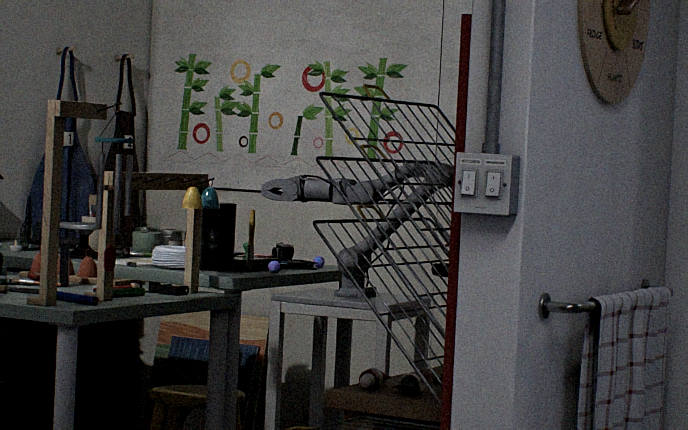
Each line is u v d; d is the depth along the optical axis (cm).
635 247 287.0
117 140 406.4
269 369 458.2
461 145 254.3
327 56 622.4
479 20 244.3
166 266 483.1
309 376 627.1
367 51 614.2
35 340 542.8
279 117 632.5
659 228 298.2
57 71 611.2
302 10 627.6
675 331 301.9
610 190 273.9
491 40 241.2
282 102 631.9
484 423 244.0
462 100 254.2
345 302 449.3
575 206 259.9
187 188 451.0
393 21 609.0
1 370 437.5
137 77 655.4
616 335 262.9
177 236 551.1
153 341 661.7
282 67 631.8
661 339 282.2
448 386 255.4
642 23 280.6
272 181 472.1
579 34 256.8
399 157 607.8
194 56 651.2
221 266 474.9
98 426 543.9
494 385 243.3
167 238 549.9
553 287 253.5
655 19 289.4
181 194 655.1
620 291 281.3
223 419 466.7
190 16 652.1
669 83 298.5
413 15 605.0
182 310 436.7
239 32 641.1
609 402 259.2
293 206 630.4
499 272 242.8
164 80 658.1
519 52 241.3
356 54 616.4
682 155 301.3
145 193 663.5
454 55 597.1
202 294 456.7
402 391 330.4
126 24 647.0
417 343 474.4
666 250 302.6
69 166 612.9
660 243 299.2
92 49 628.9
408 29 606.0
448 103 598.3
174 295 448.9
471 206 240.6
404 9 606.8
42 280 403.3
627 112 279.2
